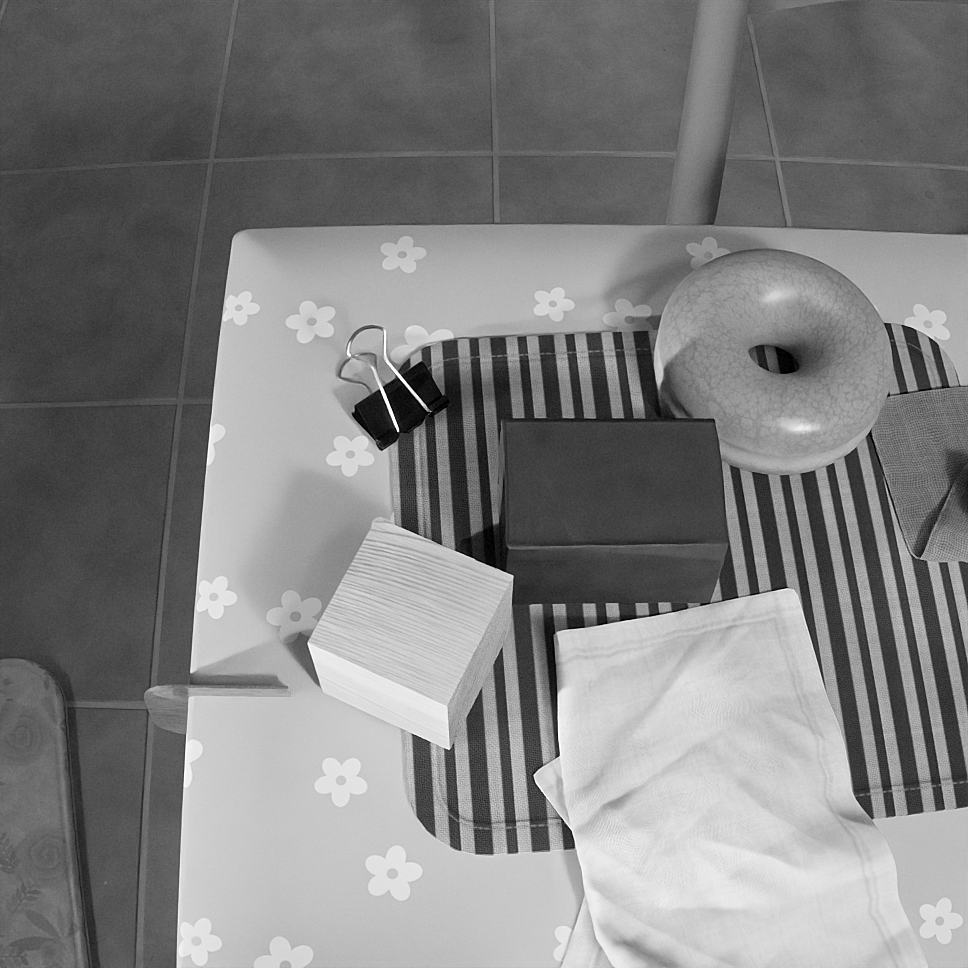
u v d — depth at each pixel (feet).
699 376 1.653
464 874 1.509
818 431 1.629
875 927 1.473
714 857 1.469
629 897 1.465
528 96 5.298
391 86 5.318
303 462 1.747
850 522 1.705
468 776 1.554
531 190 5.072
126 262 4.914
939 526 1.677
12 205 5.048
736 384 1.640
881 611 1.650
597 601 1.638
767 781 1.506
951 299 1.879
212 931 1.472
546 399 1.782
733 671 1.589
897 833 1.529
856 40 5.502
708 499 1.528
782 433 1.628
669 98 5.305
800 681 1.601
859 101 5.331
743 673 1.590
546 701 1.596
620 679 1.596
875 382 1.655
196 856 1.513
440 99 5.285
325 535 1.701
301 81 5.333
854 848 1.462
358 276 1.881
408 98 5.287
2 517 4.432
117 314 4.807
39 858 3.854
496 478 1.729
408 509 1.708
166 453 4.548
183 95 5.303
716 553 1.523
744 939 1.457
